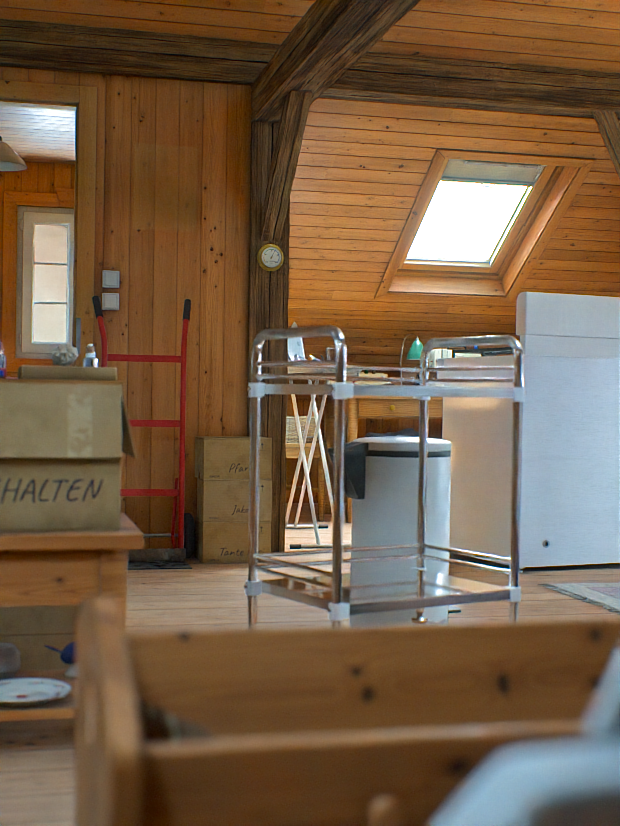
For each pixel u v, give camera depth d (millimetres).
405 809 876
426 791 877
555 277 7436
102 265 5486
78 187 5439
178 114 5554
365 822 870
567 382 5209
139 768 805
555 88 5937
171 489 5321
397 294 7386
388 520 3661
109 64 5432
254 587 3171
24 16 5324
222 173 5606
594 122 6299
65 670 2770
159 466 5560
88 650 1045
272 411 5634
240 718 1232
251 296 5602
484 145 6356
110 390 2470
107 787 825
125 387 5519
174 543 5377
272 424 5634
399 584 3177
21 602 2410
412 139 6257
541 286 7502
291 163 5307
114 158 5490
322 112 6025
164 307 5554
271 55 5607
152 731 1022
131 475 5531
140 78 5511
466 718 1287
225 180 5609
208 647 1234
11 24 5330
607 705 509
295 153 5268
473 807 484
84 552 2437
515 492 3142
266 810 851
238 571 5063
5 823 2068
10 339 8350
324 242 6897
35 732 2622
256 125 5595
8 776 2320
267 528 5353
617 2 5628
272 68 5160
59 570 2426
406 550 3655
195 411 5594
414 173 6482
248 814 848
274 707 1242
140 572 4987
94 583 2443
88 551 2439
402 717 1271
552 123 6270
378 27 4155
